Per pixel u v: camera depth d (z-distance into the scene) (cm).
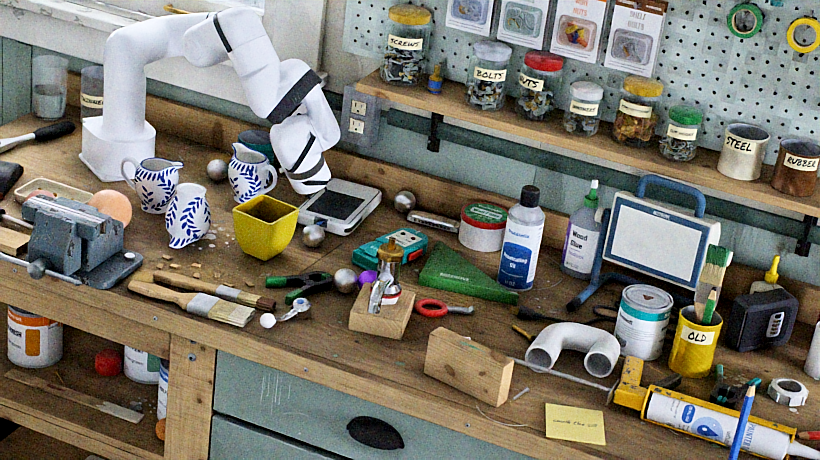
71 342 300.4
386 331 242.2
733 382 243.6
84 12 300.8
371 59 282.7
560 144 258.7
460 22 266.7
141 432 275.5
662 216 250.4
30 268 238.4
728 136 249.9
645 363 245.5
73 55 308.4
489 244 274.6
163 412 277.5
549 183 277.7
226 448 254.4
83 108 303.3
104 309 246.7
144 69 302.6
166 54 283.5
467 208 277.3
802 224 260.4
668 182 250.2
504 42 267.9
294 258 263.6
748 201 263.3
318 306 249.2
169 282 248.4
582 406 231.2
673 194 267.7
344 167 291.9
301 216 274.2
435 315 250.0
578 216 266.2
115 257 252.8
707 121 258.3
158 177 267.8
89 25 299.8
